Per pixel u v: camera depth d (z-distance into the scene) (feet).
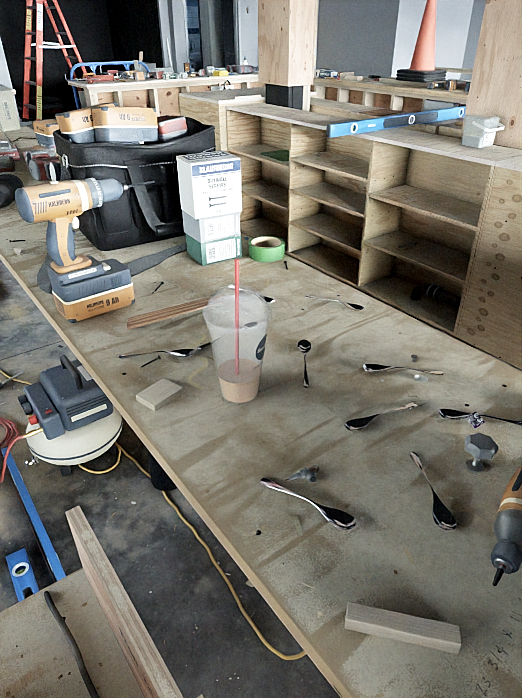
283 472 2.271
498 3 7.331
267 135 12.385
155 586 5.158
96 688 1.981
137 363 2.997
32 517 5.644
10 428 7.124
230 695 4.323
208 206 3.980
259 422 2.555
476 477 2.246
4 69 20.817
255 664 4.532
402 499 2.142
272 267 4.171
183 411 2.626
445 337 3.246
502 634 1.670
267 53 11.514
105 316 3.473
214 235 4.121
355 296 3.731
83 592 2.315
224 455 2.360
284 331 3.308
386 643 1.646
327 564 1.886
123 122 4.195
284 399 2.710
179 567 5.338
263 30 11.377
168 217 4.523
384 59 24.636
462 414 2.575
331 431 2.498
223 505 2.116
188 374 2.902
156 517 5.877
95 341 3.201
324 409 2.640
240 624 4.833
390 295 9.763
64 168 4.278
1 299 10.495
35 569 5.317
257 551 1.932
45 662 2.062
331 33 26.690
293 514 2.078
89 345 3.162
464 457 2.351
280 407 2.654
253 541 1.969
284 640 4.708
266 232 12.686
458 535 1.992
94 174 4.090
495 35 7.504
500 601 1.765
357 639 1.657
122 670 2.036
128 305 3.609
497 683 1.547
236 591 5.113
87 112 4.257
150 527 5.760
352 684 1.544
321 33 27.224
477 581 1.828
